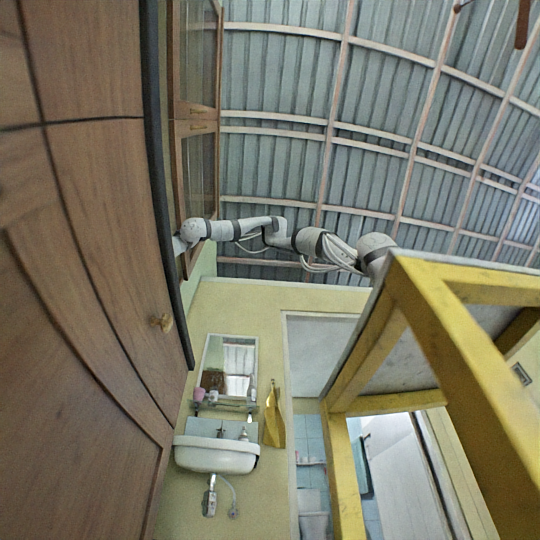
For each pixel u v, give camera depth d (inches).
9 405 4.26
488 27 57.59
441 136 96.41
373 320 9.84
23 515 3.84
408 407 14.63
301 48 77.53
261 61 82.09
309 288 98.73
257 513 36.74
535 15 49.23
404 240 131.13
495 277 7.80
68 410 6.60
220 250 135.54
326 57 78.97
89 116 6.16
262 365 67.65
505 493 2.64
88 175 6.91
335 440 12.79
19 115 3.70
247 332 77.48
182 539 31.26
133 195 10.43
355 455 90.49
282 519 35.91
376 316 9.60
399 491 54.71
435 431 50.27
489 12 53.69
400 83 82.53
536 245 122.01
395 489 57.01
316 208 120.31
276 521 35.57
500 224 120.54
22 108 3.71
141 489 11.53
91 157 6.84
